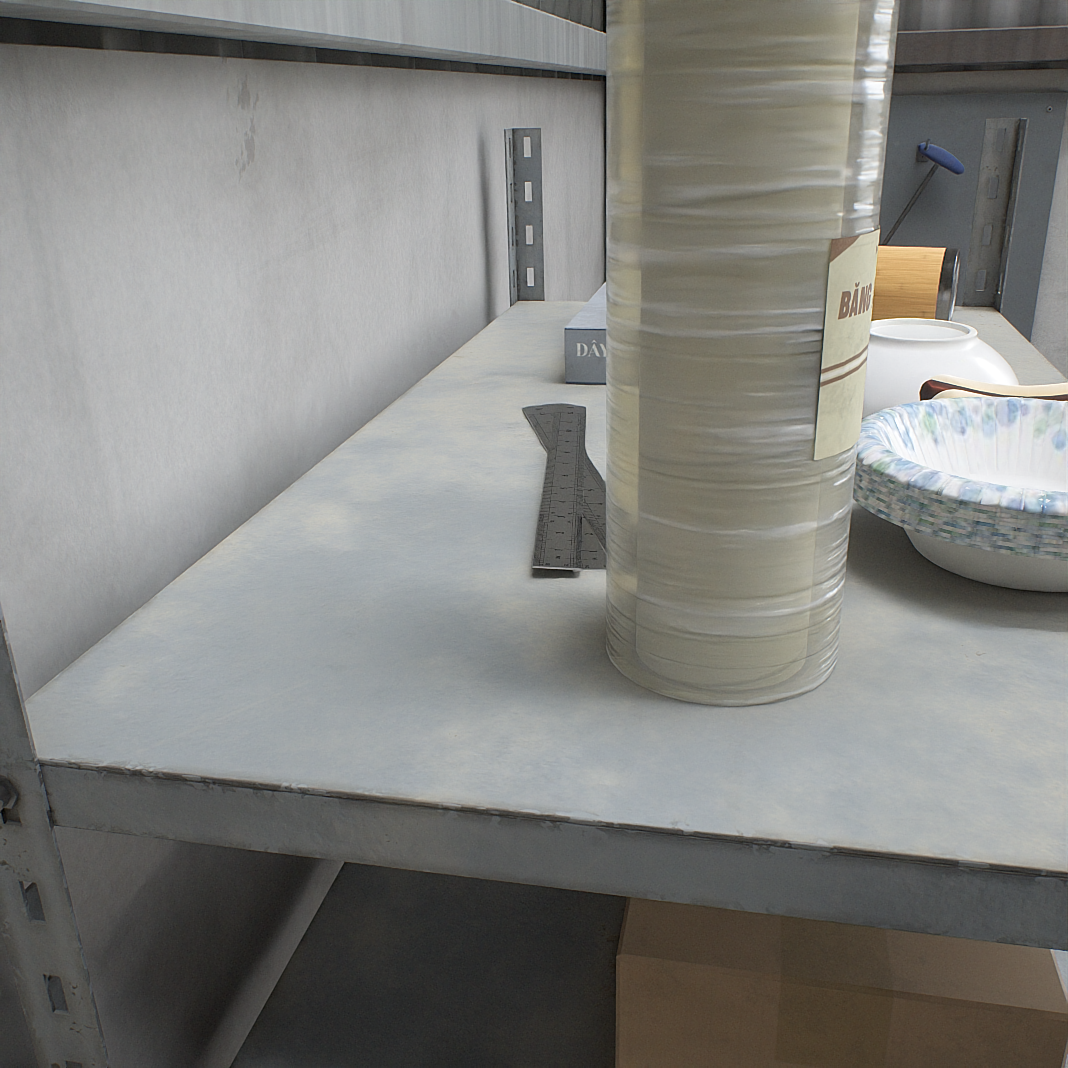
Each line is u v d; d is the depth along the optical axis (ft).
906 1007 1.551
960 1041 1.554
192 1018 2.219
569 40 4.789
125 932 1.955
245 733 1.390
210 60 2.077
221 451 2.207
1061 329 7.106
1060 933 1.138
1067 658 1.520
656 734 1.365
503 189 4.422
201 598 1.775
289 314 2.488
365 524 2.069
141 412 1.912
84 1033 1.520
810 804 1.223
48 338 1.651
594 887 1.243
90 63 1.715
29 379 1.613
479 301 4.147
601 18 6.658
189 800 1.322
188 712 1.442
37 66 1.592
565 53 4.715
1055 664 1.506
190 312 2.057
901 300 3.452
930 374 2.596
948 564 1.773
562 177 5.663
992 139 3.759
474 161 3.966
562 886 1.253
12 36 1.658
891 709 1.407
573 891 2.615
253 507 2.362
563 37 4.651
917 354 2.634
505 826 1.237
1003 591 1.727
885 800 1.227
